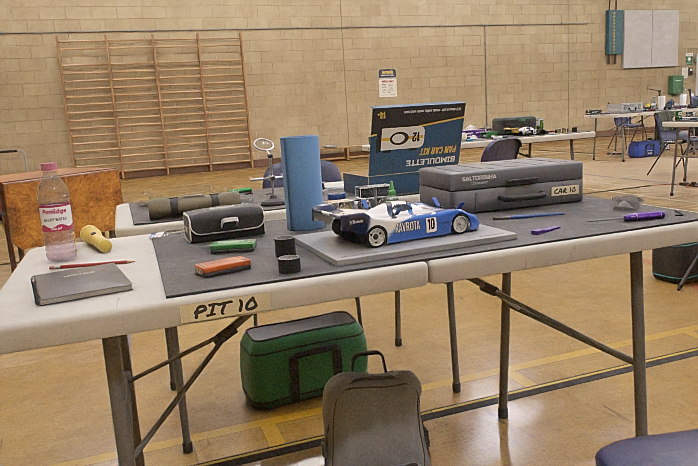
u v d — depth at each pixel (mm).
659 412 2066
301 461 1907
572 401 2179
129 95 12201
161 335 3121
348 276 1126
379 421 1518
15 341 956
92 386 2556
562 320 2982
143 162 12473
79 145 12139
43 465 1974
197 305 1040
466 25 14453
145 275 1212
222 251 1348
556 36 15325
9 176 4235
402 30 13978
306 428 2107
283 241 1261
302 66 13354
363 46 13735
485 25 14605
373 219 1241
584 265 3935
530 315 1870
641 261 1448
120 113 12296
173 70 12399
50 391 2532
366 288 1140
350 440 1512
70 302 1055
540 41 15197
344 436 1511
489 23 14666
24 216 3888
